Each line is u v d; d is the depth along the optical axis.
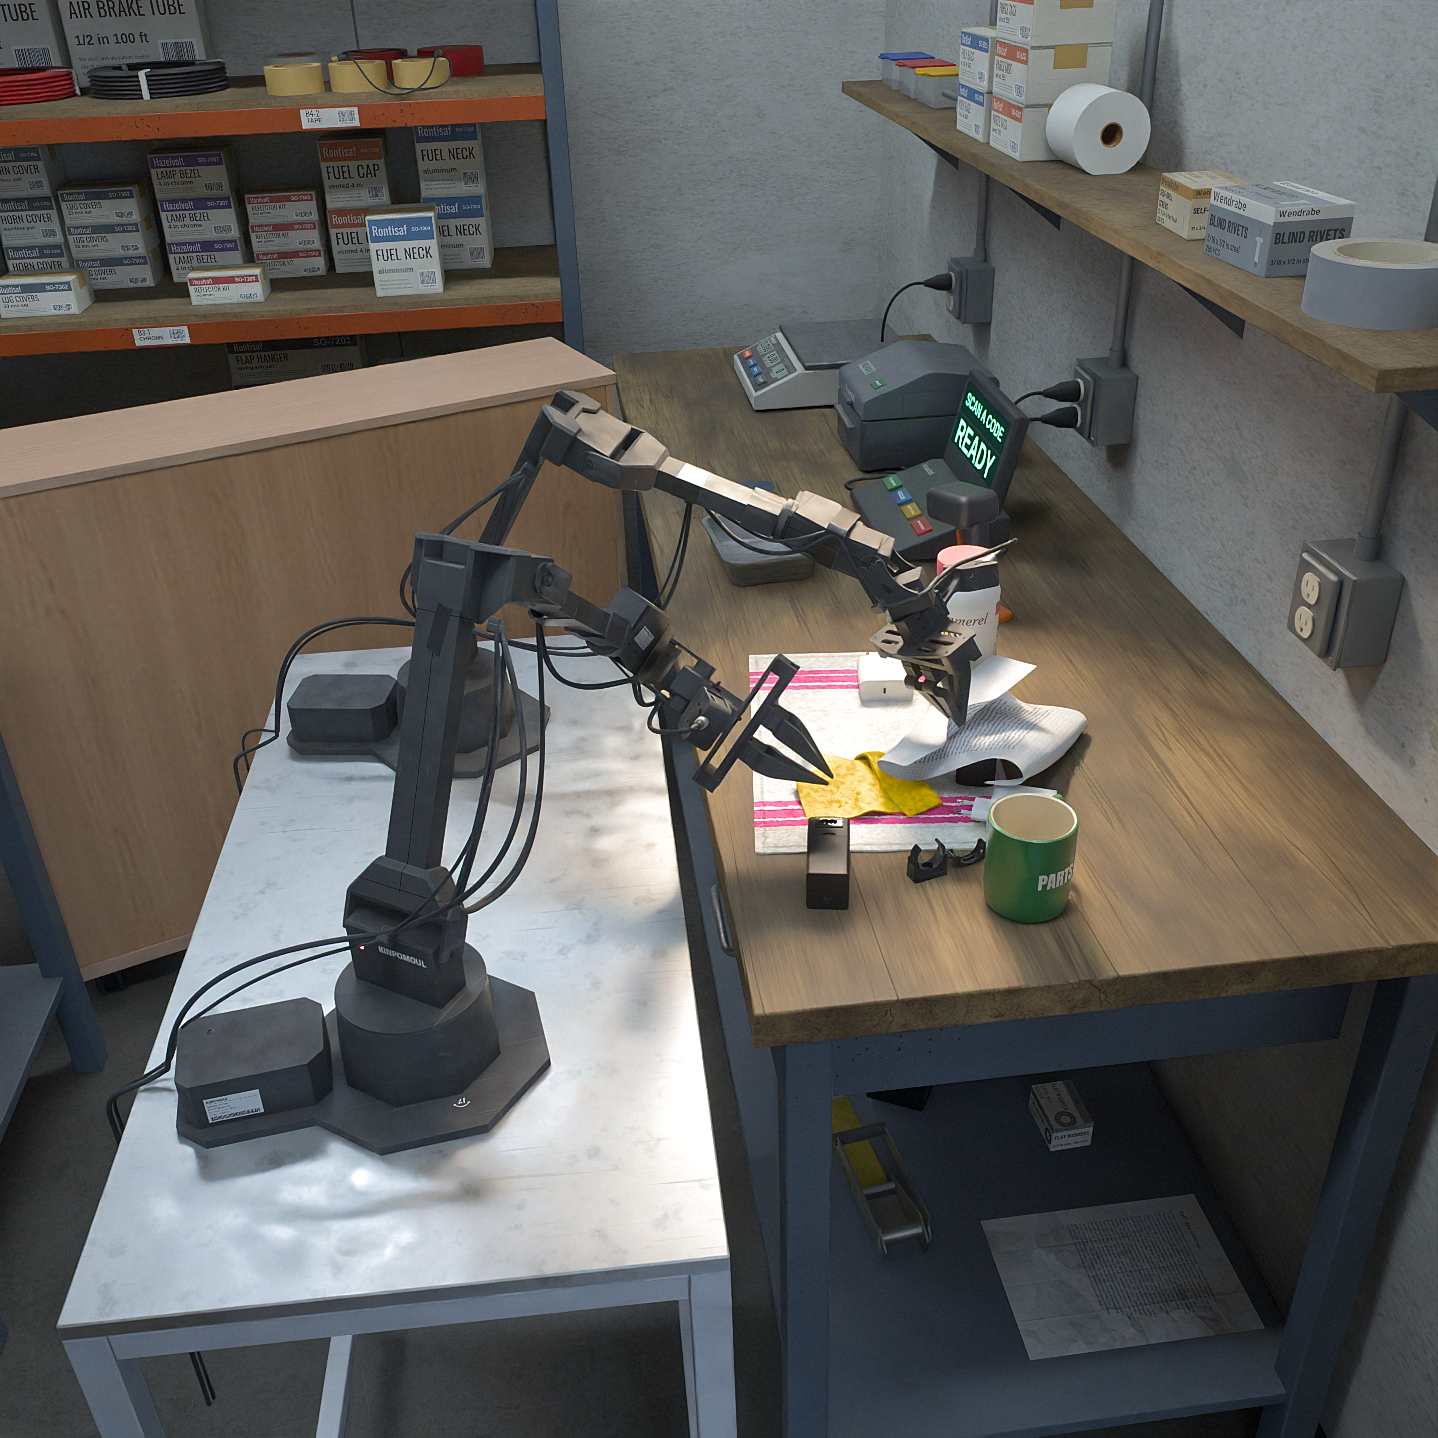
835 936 1.307
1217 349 1.763
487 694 1.589
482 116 2.784
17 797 2.226
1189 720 1.624
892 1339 1.730
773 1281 1.808
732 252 3.466
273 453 2.333
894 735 1.611
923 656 1.432
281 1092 1.119
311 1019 1.156
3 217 3.055
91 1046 2.457
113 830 2.483
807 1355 1.492
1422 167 1.322
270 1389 1.941
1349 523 1.500
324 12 3.102
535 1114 1.130
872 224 3.473
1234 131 1.672
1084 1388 1.665
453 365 2.642
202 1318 0.983
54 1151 2.330
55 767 2.384
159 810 2.509
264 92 2.824
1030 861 1.275
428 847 1.099
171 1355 1.992
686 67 3.246
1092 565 2.004
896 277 3.355
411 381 2.560
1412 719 1.417
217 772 2.531
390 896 1.110
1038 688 1.700
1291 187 1.337
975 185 2.684
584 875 1.406
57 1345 2.012
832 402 2.648
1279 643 1.673
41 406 3.448
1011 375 2.571
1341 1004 1.427
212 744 2.503
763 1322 2.008
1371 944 1.274
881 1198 1.914
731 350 3.017
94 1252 1.026
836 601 1.928
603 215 3.386
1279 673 1.679
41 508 2.196
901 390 2.278
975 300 2.634
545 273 3.128
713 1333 1.047
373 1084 1.131
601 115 3.275
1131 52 1.937
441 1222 1.040
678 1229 1.028
